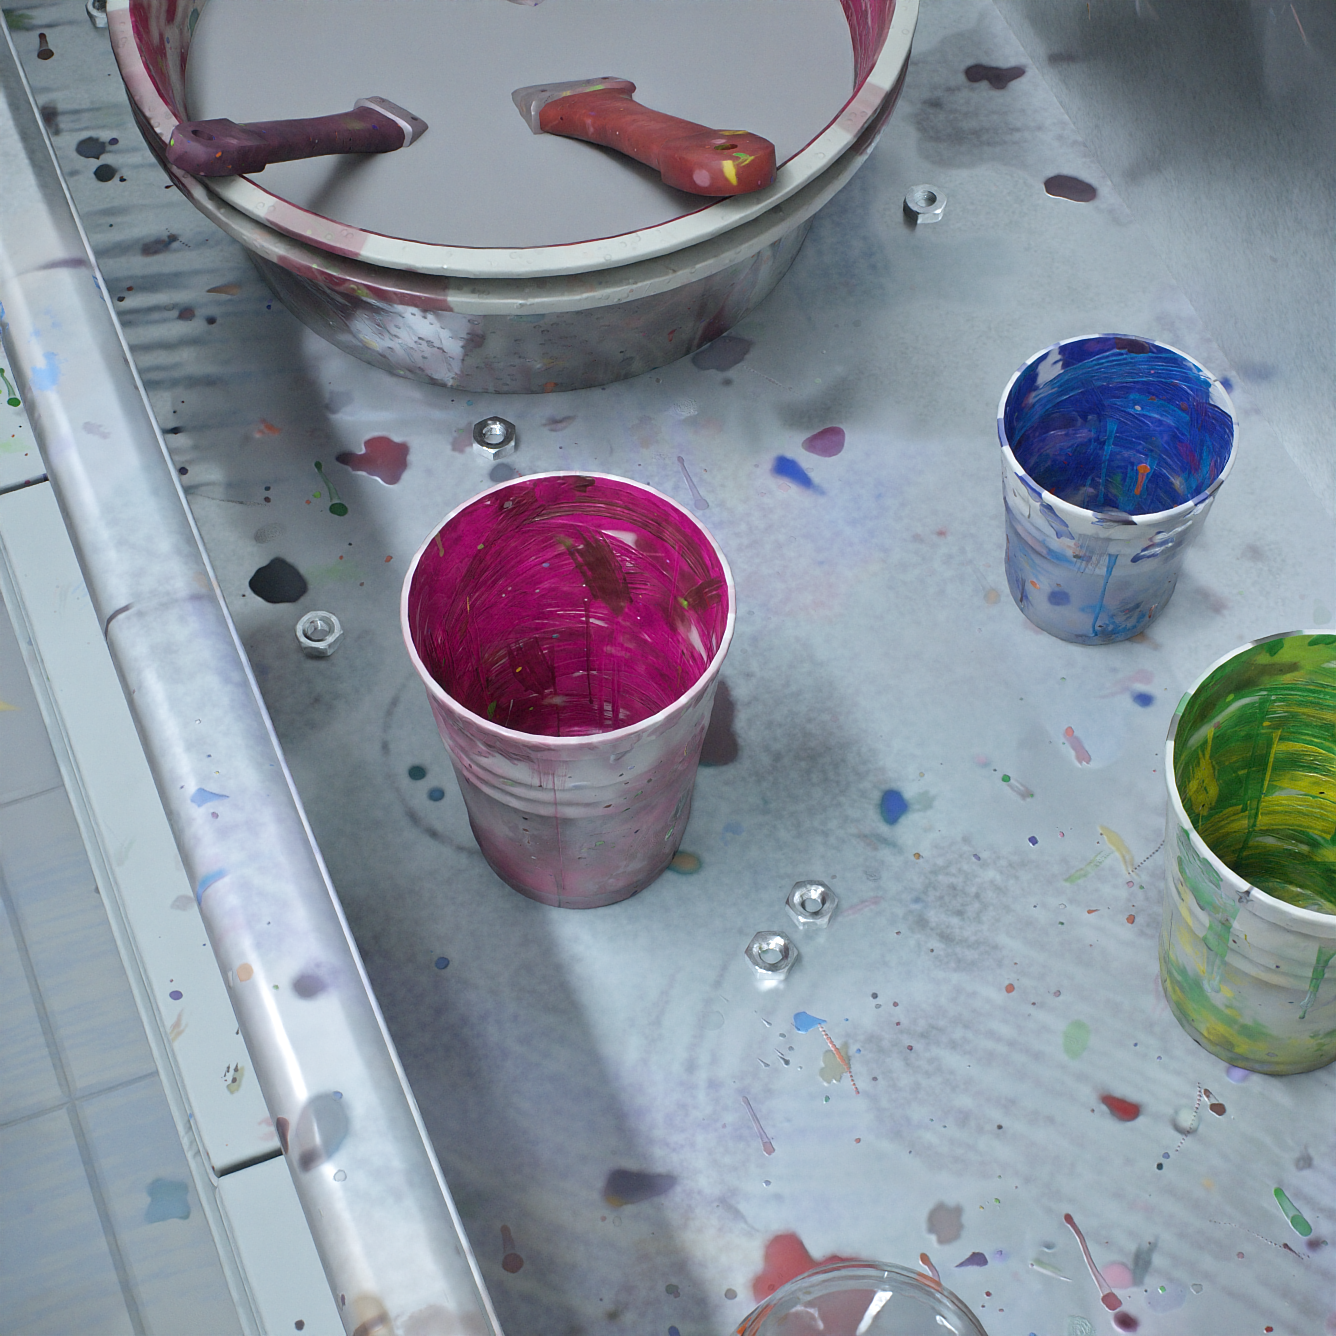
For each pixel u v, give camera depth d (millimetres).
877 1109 865
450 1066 873
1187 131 1000
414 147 1013
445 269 921
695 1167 854
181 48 1032
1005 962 892
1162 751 935
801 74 1032
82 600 1305
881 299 1043
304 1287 1123
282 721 943
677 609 872
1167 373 929
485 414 1014
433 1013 883
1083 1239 841
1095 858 913
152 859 1230
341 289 944
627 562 873
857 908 903
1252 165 961
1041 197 1071
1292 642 818
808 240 1059
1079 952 894
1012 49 1114
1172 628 962
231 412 1015
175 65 1022
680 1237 842
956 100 1098
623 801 841
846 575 975
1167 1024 880
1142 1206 847
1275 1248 840
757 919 901
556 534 868
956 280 1048
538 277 938
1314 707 841
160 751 684
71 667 1285
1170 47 992
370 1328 603
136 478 727
